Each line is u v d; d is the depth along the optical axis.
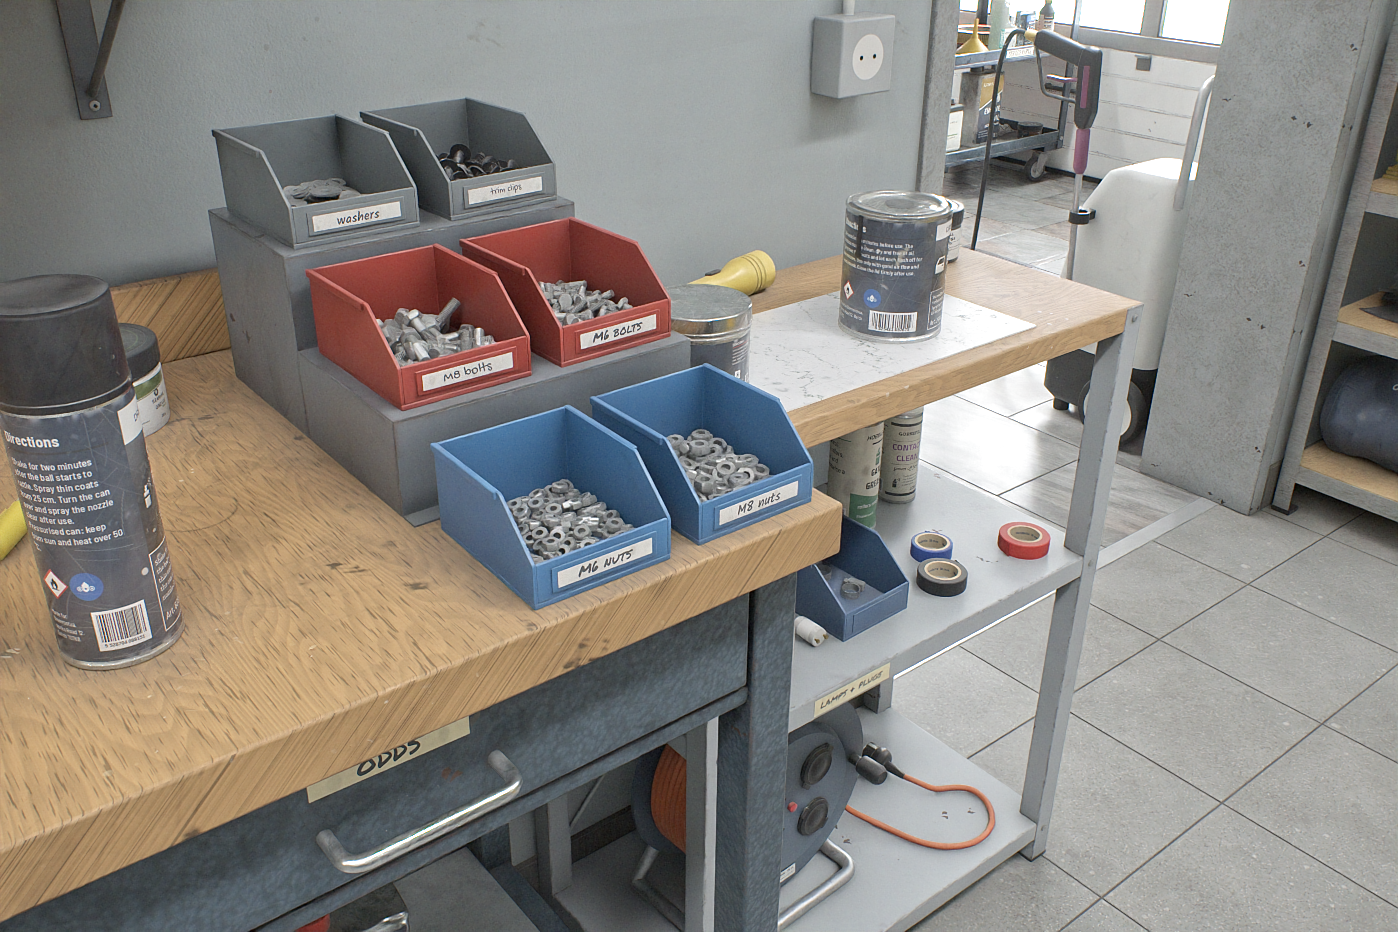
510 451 0.810
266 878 0.684
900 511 1.612
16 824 0.562
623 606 0.740
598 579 0.741
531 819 1.579
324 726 0.634
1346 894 1.693
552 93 1.220
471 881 1.434
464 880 1.435
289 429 0.934
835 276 1.459
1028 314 1.349
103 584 0.642
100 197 0.995
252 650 0.682
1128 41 4.859
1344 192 2.386
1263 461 2.579
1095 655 2.183
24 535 0.791
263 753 0.616
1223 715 2.036
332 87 1.081
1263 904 1.676
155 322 1.028
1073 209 2.827
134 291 1.008
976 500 1.640
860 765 1.544
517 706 0.757
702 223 1.401
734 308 1.110
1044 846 1.749
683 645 0.834
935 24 1.509
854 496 1.532
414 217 0.919
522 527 0.784
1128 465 2.845
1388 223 2.565
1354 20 2.199
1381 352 2.395
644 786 1.487
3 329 0.578
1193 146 2.644
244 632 0.697
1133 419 2.853
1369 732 2.001
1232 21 2.369
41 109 0.946
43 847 0.560
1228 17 2.373
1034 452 2.901
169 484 0.854
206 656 0.677
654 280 0.912
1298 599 2.350
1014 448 2.919
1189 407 2.671
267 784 0.625
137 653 0.667
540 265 0.975
